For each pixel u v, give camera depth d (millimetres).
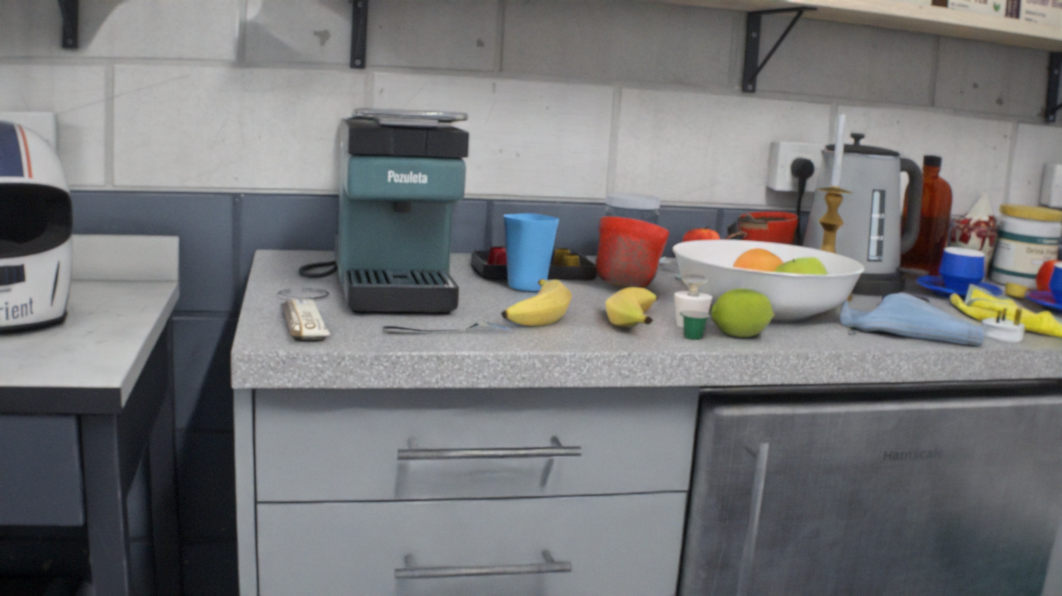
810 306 1238
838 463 1186
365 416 1093
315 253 1571
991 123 1806
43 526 1608
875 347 1180
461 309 1252
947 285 1538
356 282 1190
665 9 1632
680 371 1114
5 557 1605
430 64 1576
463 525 1146
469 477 1134
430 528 1138
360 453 1101
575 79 1631
